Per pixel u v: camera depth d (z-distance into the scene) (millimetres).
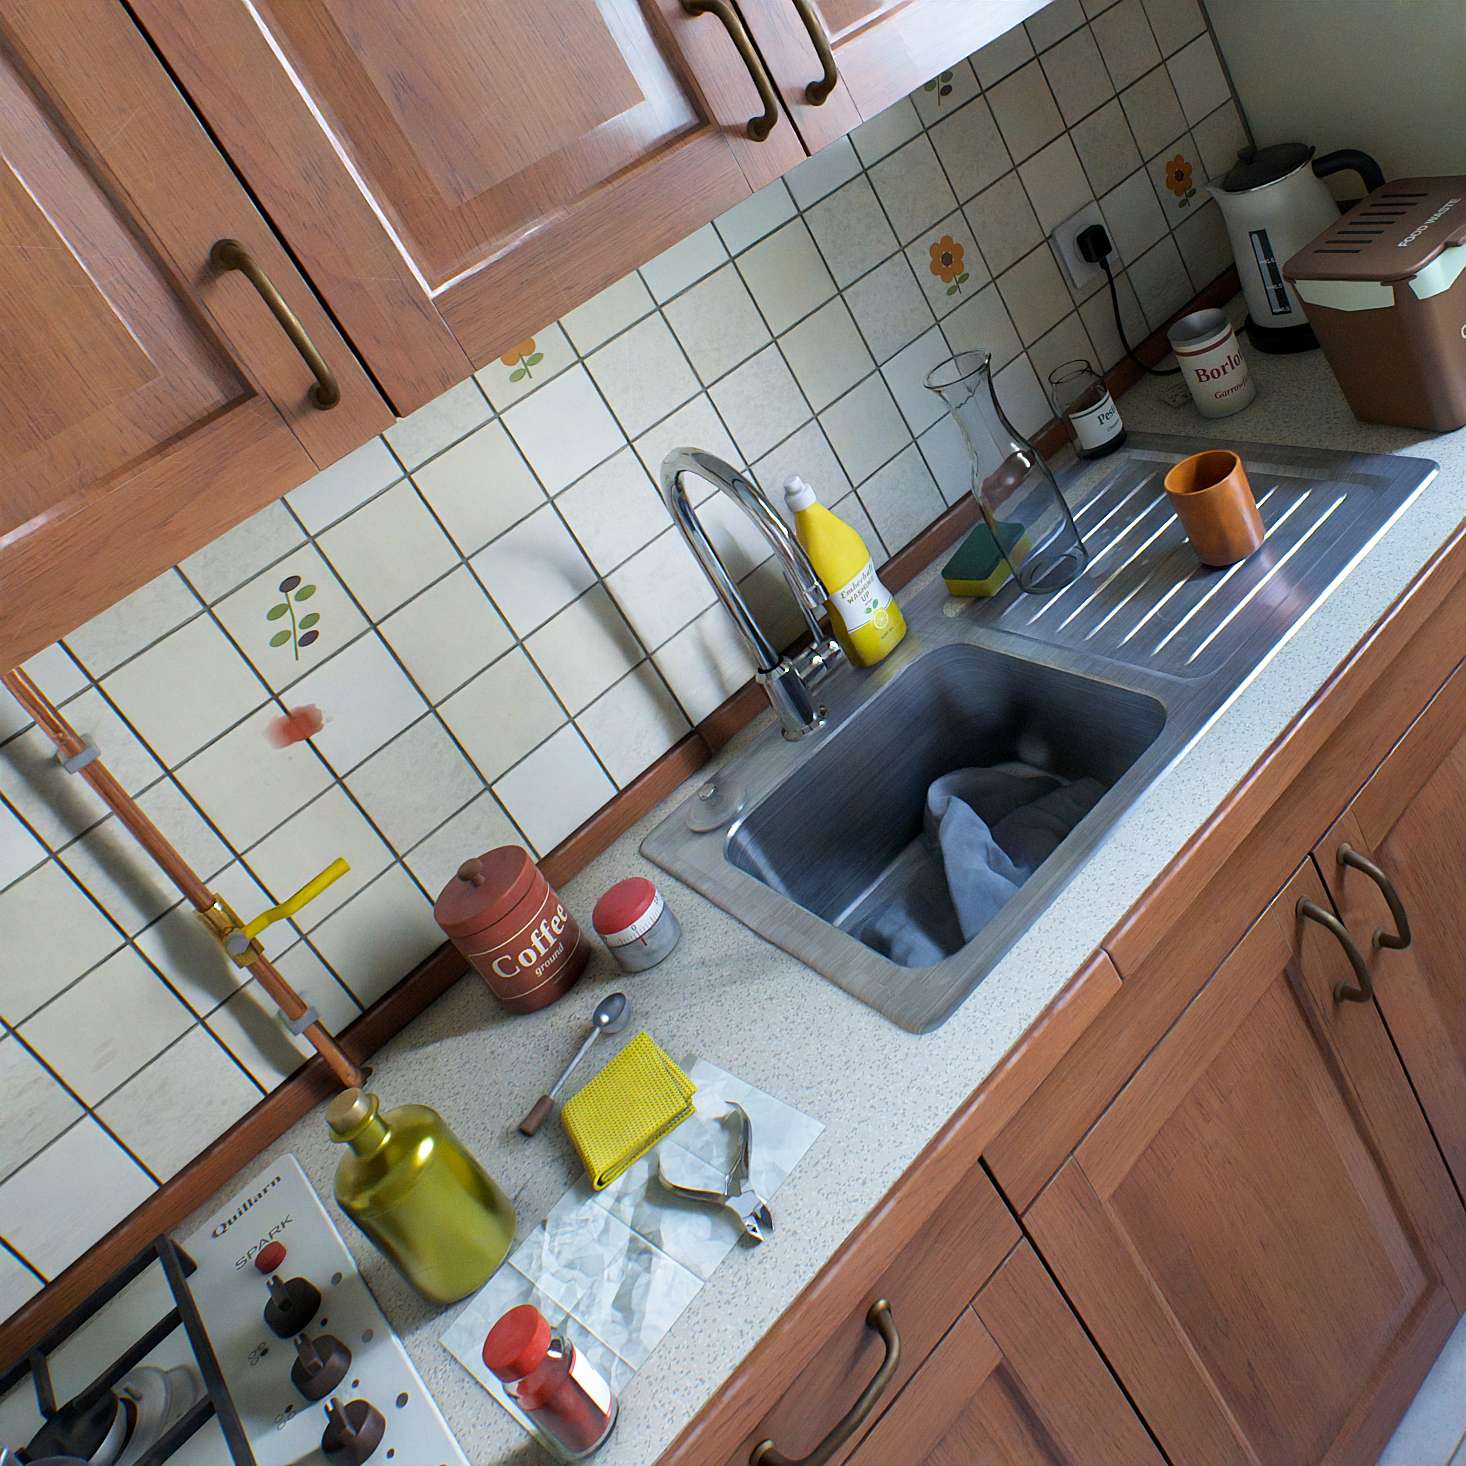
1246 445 1654
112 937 1227
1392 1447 1542
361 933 1354
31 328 898
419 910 1387
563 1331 998
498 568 1416
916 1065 1072
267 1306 1099
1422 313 1435
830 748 1499
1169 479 1484
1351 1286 1390
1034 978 1097
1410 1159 1438
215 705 1266
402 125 1028
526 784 1446
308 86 994
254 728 1287
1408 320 1442
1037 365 1831
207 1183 1276
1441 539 1356
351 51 1004
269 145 974
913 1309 1054
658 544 1521
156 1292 1194
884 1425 1044
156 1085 1254
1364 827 1360
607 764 1498
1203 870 1152
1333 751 1324
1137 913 1111
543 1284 1041
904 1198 983
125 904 1231
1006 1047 1051
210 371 966
